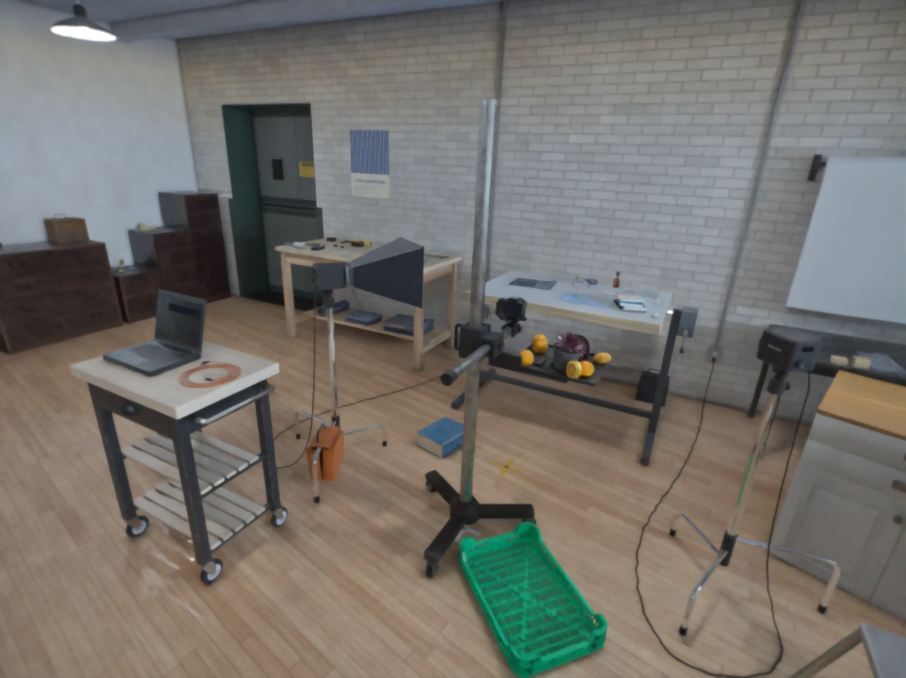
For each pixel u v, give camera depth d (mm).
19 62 4100
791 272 3232
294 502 2469
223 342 4509
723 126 3169
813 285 3055
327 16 3664
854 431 1924
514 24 3580
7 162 4156
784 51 2918
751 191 3203
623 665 1726
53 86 4338
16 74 4098
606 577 2094
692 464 2926
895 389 2212
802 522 2131
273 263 6109
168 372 1869
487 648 1766
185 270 5321
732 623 1904
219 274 5716
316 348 4458
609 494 2627
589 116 3527
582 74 3467
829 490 2035
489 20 3653
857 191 2820
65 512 2339
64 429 3023
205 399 1711
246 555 2132
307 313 4800
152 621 1816
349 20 4191
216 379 1816
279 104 4848
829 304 3045
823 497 2051
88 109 4610
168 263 5133
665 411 3556
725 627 1886
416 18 3910
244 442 2964
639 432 3258
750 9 2933
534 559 2158
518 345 4360
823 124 2933
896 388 2224
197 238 5375
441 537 2112
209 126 5357
